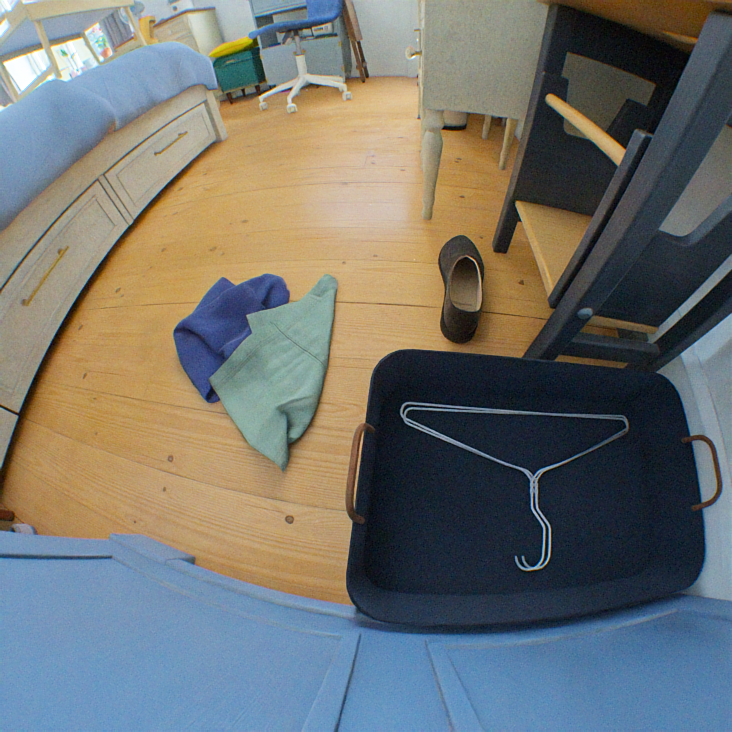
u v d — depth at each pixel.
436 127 0.434
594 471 0.364
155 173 0.795
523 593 0.300
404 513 0.368
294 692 0.113
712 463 0.238
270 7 1.006
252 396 0.462
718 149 0.184
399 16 1.255
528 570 0.309
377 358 0.482
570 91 0.304
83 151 0.450
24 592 0.092
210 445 0.430
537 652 0.163
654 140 0.119
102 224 0.642
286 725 0.083
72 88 0.344
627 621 0.172
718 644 0.082
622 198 0.173
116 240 0.715
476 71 0.322
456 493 0.374
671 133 0.102
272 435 0.402
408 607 0.268
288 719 0.088
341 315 0.526
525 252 0.584
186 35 1.069
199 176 0.919
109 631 0.108
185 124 0.849
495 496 0.367
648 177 0.137
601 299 0.251
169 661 0.107
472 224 0.633
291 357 0.487
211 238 0.684
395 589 0.322
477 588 0.313
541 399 0.425
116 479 0.406
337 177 0.775
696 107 0.075
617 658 0.121
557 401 0.421
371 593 0.292
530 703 0.098
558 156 0.346
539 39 0.244
